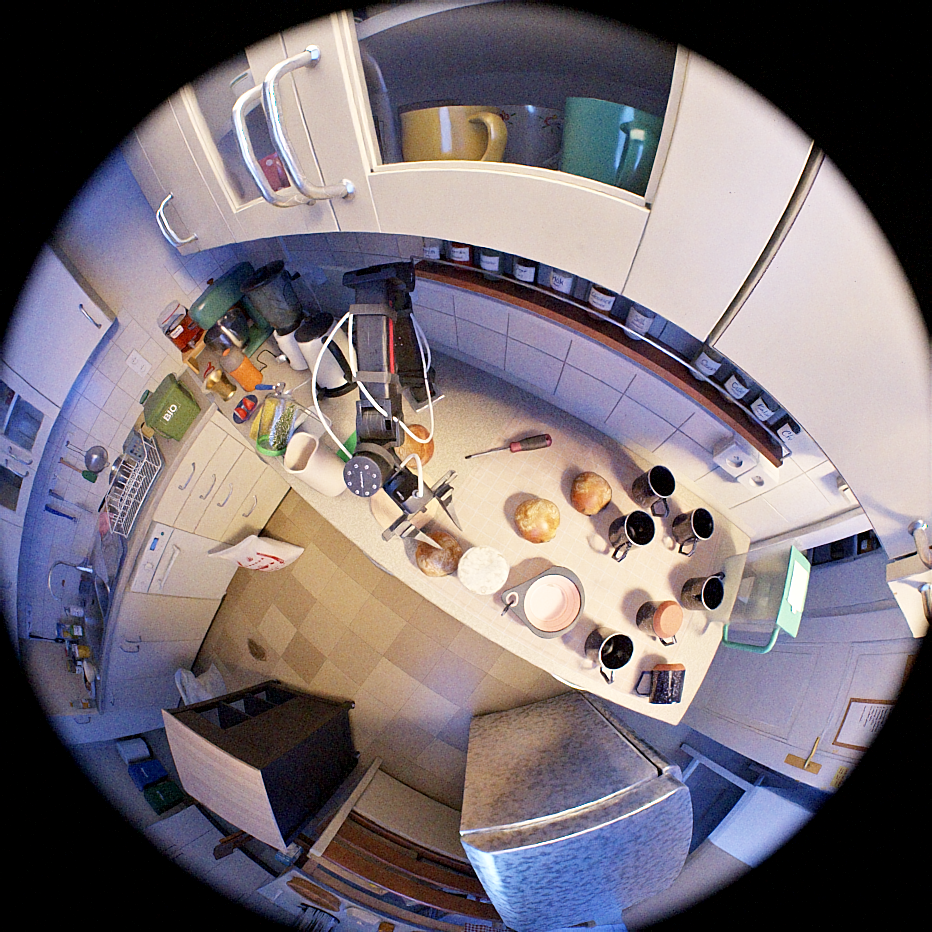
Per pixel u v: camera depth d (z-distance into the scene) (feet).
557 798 1.404
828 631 1.249
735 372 1.031
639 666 1.624
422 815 2.469
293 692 3.599
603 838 0.827
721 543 1.893
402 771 3.390
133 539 2.144
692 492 2.077
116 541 2.107
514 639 1.793
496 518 2.109
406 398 2.494
